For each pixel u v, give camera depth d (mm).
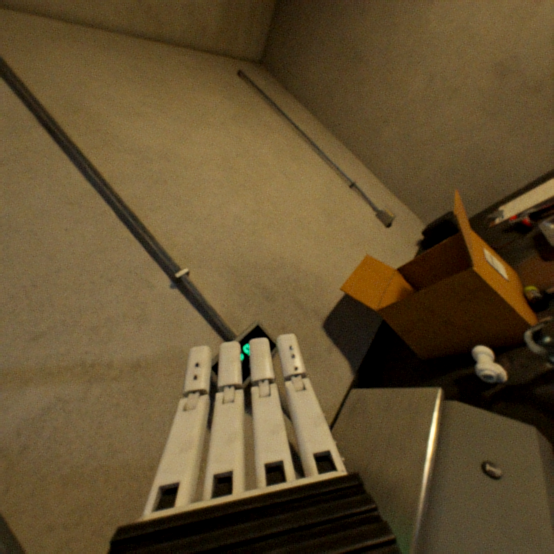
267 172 1055
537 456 265
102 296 509
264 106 1415
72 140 639
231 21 1395
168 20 1183
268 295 708
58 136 665
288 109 1566
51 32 883
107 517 359
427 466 287
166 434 439
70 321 461
